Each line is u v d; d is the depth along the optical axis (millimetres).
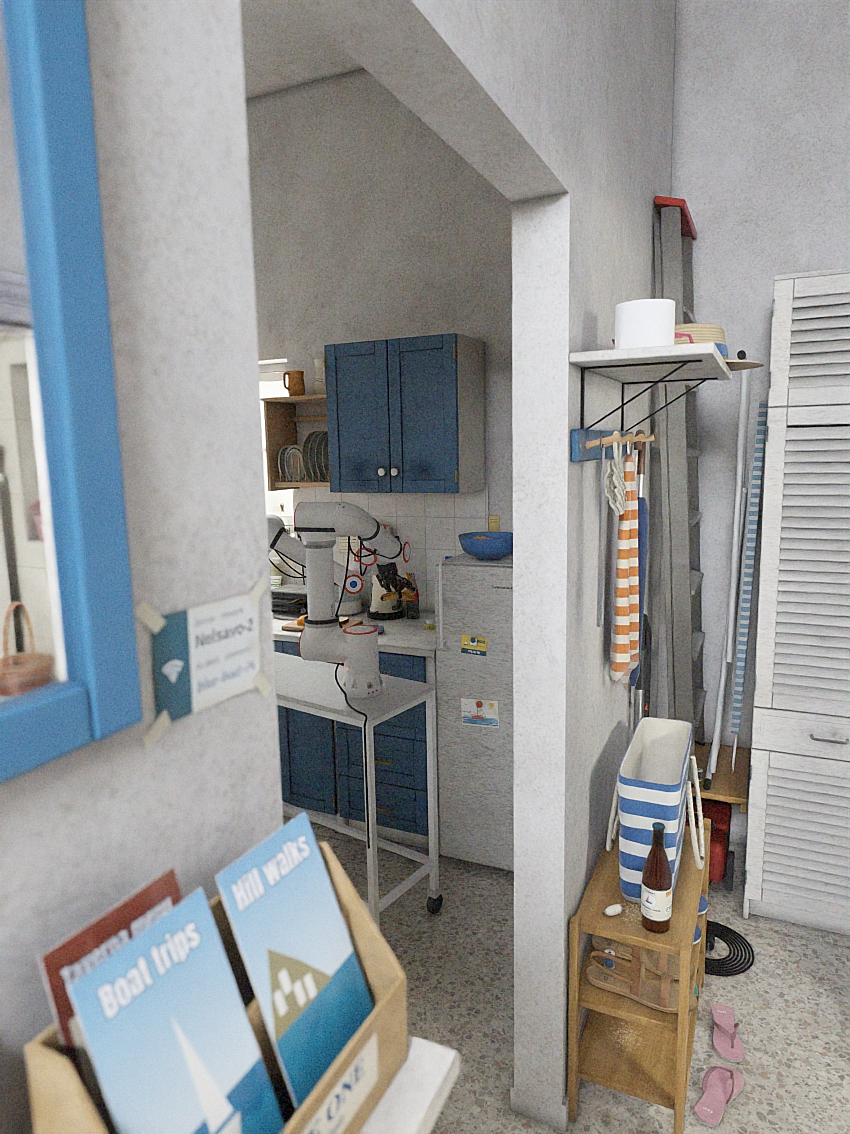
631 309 1502
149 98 493
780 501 2322
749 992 2234
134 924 464
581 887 1882
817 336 2214
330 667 2760
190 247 534
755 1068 1963
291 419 3634
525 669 1664
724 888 2756
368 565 2785
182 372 532
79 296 425
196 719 562
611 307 1897
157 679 521
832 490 2258
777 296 2243
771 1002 2192
